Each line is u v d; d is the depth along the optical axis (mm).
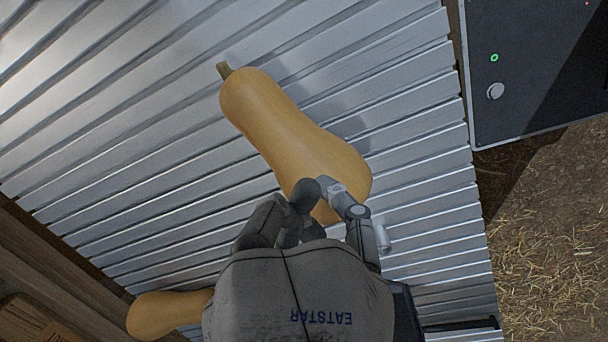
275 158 294
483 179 1177
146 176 452
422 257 481
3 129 411
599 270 1411
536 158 1101
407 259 487
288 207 172
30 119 397
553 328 1727
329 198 206
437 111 336
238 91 271
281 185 312
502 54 692
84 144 413
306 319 90
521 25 654
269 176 414
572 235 1301
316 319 90
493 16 649
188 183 446
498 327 535
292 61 320
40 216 515
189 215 476
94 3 315
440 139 356
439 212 426
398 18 286
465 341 626
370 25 292
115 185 453
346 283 97
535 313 1658
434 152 380
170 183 440
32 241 746
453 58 302
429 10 289
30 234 748
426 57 304
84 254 569
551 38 663
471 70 719
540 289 1534
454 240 454
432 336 621
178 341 2314
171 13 303
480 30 668
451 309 565
